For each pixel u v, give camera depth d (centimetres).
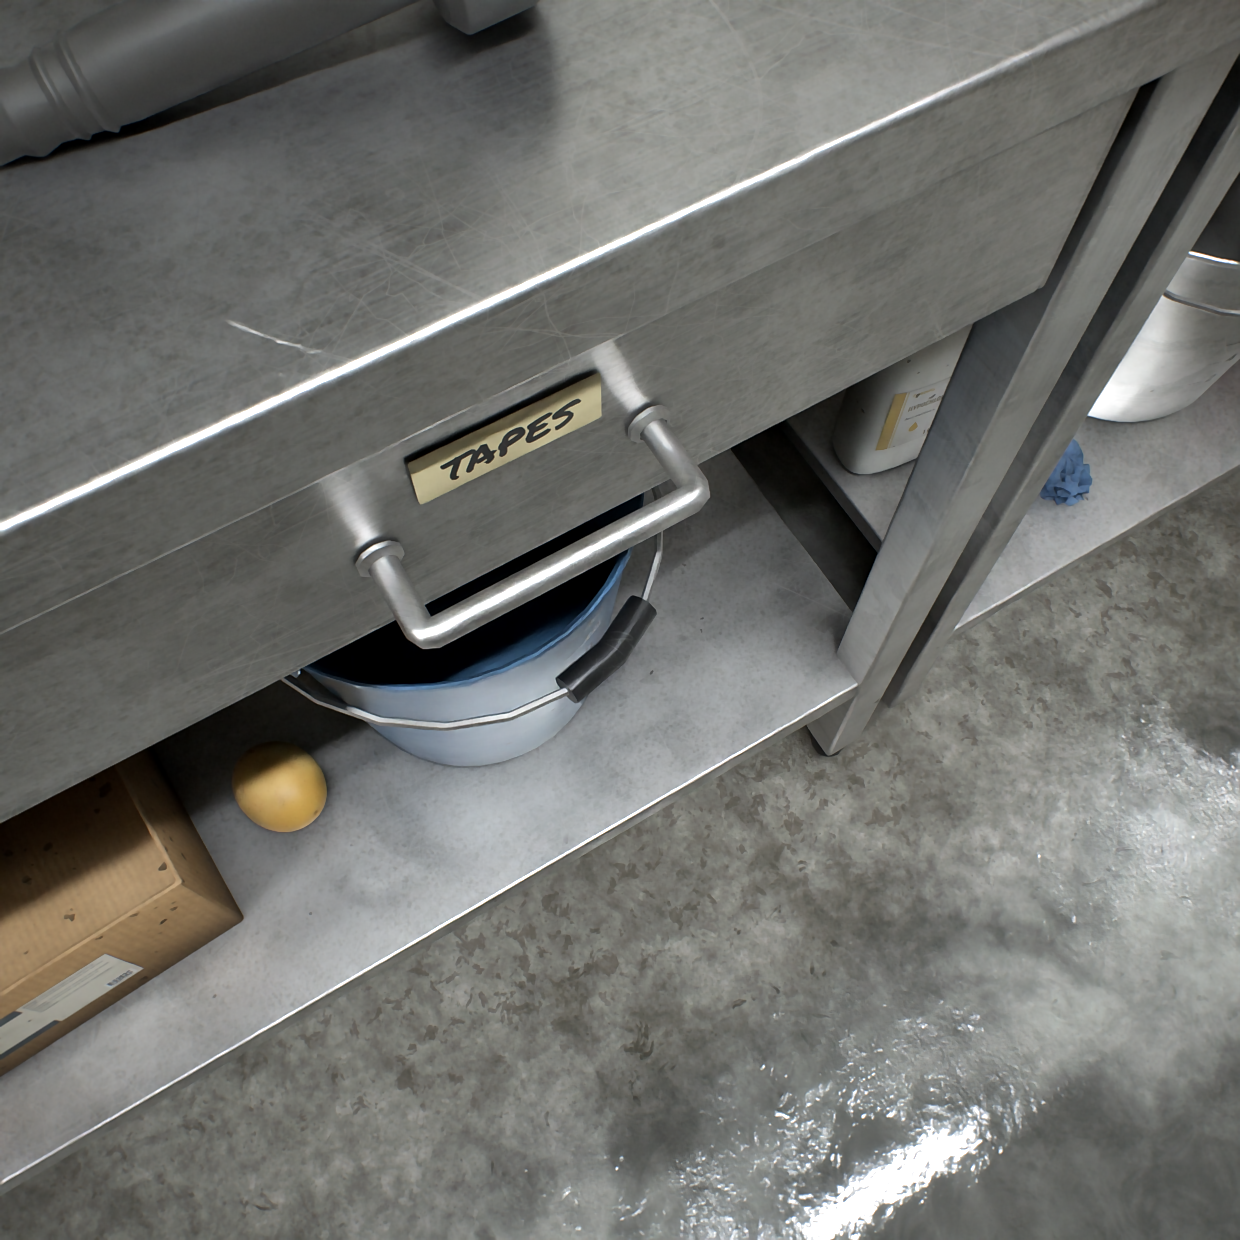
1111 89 37.6
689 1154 103.0
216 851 92.7
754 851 114.4
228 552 35.7
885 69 33.6
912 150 34.4
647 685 98.4
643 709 97.5
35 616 30.5
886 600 85.2
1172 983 108.8
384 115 33.0
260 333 29.7
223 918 87.4
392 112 33.0
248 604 38.7
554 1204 101.4
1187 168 55.0
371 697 73.9
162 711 41.3
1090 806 116.1
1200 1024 107.3
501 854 92.4
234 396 28.9
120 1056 86.2
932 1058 106.2
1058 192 45.3
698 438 46.1
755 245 34.1
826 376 47.6
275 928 90.1
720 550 103.8
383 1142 103.6
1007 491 81.6
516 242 30.9
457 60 33.9
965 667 122.5
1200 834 114.8
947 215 42.3
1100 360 67.4
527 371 33.2
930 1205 101.2
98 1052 86.4
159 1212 101.4
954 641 123.8
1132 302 62.7
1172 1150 102.8
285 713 97.6
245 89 33.5
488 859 92.2
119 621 35.6
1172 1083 105.2
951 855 114.1
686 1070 106.0
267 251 30.9
